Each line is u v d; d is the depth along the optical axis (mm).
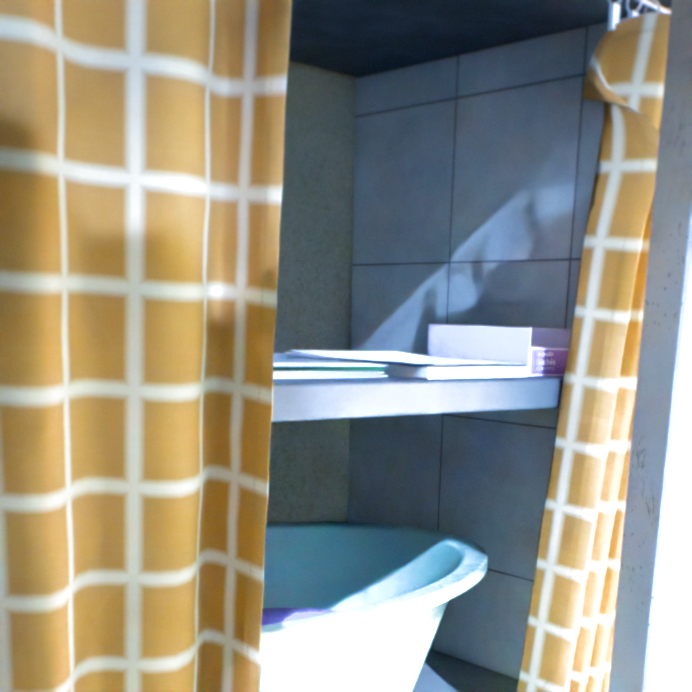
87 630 715
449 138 1286
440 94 1286
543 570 1080
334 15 1110
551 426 1238
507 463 1300
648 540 421
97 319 653
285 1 628
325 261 1427
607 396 994
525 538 1297
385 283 1413
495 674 1359
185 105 623
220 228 702
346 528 1354
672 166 393
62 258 609
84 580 699
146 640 727
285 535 1339
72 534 669
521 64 1188
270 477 1439
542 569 1080
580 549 1044
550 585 1077
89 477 683
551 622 1083
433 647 1457
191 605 749
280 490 1457
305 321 1424
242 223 692
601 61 938
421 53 1254
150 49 608
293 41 1220
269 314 688
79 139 615
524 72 1186
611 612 1122
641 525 427
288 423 1441
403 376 942
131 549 705
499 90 1217
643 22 908
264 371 703
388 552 1341
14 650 650
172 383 674
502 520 1321
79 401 660
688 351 393
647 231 977
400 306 1398
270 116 653
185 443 696
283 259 1377
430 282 1349
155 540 705
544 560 1077
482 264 1279
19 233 576
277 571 1334
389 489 1473
